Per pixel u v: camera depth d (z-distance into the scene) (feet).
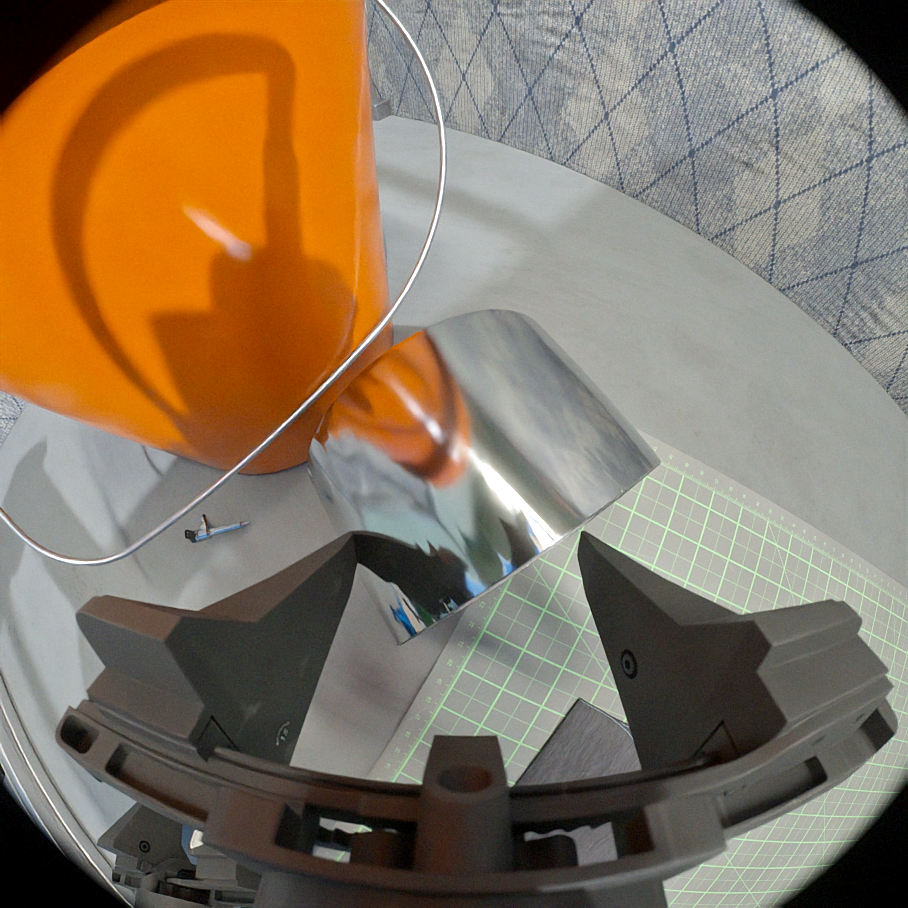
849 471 0.695
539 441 0.328
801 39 0.297
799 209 0.667
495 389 0.352
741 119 0.597
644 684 0.244
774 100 0.485
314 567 0.310
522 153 1.173
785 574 0.624
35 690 0.572
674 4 0.431
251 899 0.254
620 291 0.906
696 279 0.921
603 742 0.540
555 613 0.647
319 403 0.608
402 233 1.020
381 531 0.354
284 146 0.247
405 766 0.556
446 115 1.228
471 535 0.309
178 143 0.169
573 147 1.045
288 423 0.551
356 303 0.530
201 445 0.516
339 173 0.339
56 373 0.240
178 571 0.710
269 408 0.516
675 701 0.203
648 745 0.223
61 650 0.628
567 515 0.299
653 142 0.844
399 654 0.644
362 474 0.368
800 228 0.706
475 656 0.628
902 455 0.690
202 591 0.694
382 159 1.200
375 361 0.381
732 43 0.433
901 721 0.408
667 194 0.962
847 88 0.308
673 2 0.427
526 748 0.560
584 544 0.378
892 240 0.484
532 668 0.614
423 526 0.328
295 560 0.713
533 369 0.374
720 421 0.767
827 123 0.423
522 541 0.296
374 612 0.673
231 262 0.289
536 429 0.334
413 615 0.336
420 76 1.103
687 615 0.221
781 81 0.429
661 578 0.277
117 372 0.288
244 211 0.261
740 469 0.725
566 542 0.691
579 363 0.834
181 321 0.294
